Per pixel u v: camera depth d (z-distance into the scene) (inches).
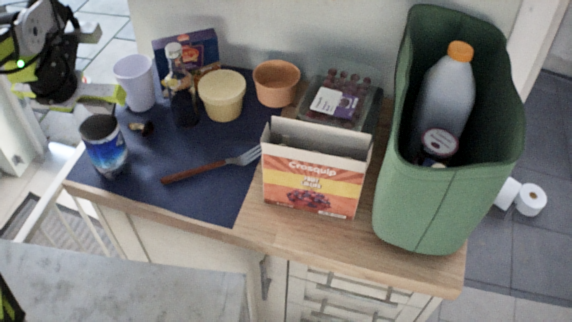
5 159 72.73
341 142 27.85
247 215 30.96
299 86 39.25
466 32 30.73
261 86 35.64
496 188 21.70
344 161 26.07
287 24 36.60
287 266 35.24
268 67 37.96
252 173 33.17
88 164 33.38
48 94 22.47
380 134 35.92
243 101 37.84
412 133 31.83
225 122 36.31
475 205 22.58
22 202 72.53
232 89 34.66
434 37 31.84
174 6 38.20
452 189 21.96
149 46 42.77
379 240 29.92
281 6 35.40
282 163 27.81
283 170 28.31
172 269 26.92
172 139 35.10
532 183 78.04
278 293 39.51
